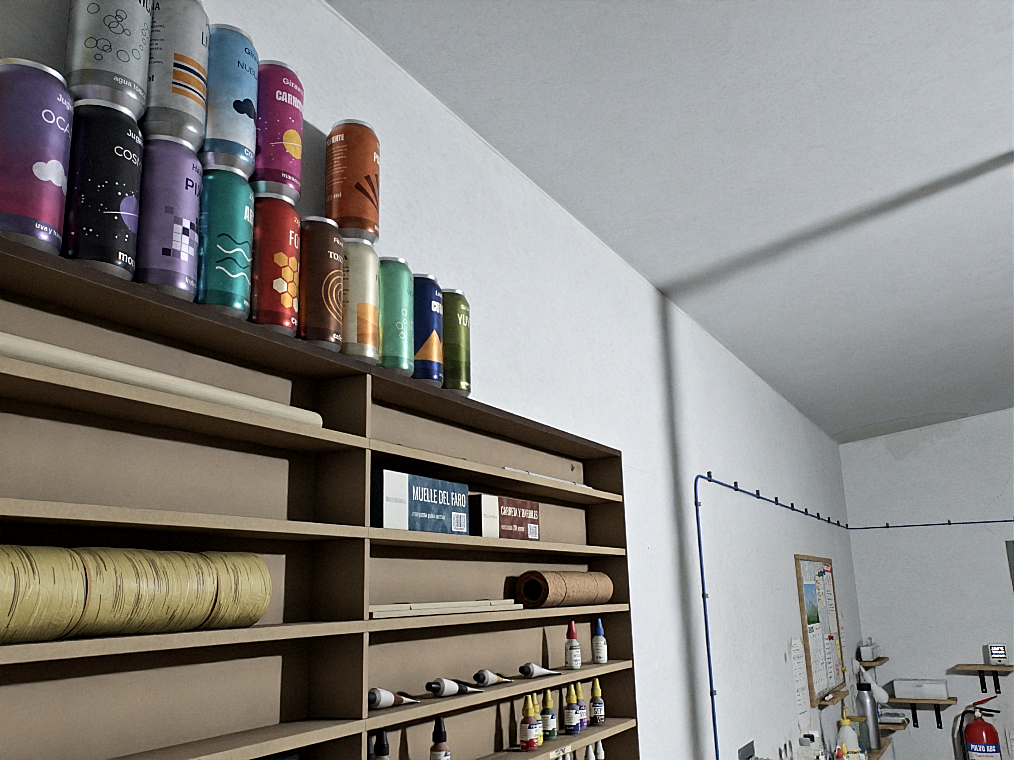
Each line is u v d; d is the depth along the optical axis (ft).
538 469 5.124
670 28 4.414
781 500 11.258
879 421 15.001
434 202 4.512
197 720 2.758
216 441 2.975
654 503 6.904
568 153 5.394
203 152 2.892
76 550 2.296
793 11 4.429
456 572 4.190
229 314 2.806
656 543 6.817
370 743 3.192
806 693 10.933
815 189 6.338
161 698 2.653
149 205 2.627
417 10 4.041
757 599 9.420
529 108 4.889
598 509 5.632
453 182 4.719
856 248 7.506
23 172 2.243
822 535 13.642
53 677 2.367
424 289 3.885
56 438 2.464
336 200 3.537
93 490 2.543
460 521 3.854
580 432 5.791
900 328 9.942
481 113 4.870
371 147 3.628
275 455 3.215
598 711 5.015
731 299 8.265
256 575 2.738
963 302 9.356
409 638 3.789
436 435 4.197
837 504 15.474
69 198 2.420
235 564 2.689
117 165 2.483
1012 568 15.007
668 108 5.084
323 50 3.845
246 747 2.599
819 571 12.720
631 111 5.059
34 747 2.299
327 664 3.189
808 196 6.429
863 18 4.565
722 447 9.001
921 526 15.753
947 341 10.743
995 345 11.243
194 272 2.690
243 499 3.048
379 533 3.297
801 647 11.070
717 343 9.404
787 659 10.289
